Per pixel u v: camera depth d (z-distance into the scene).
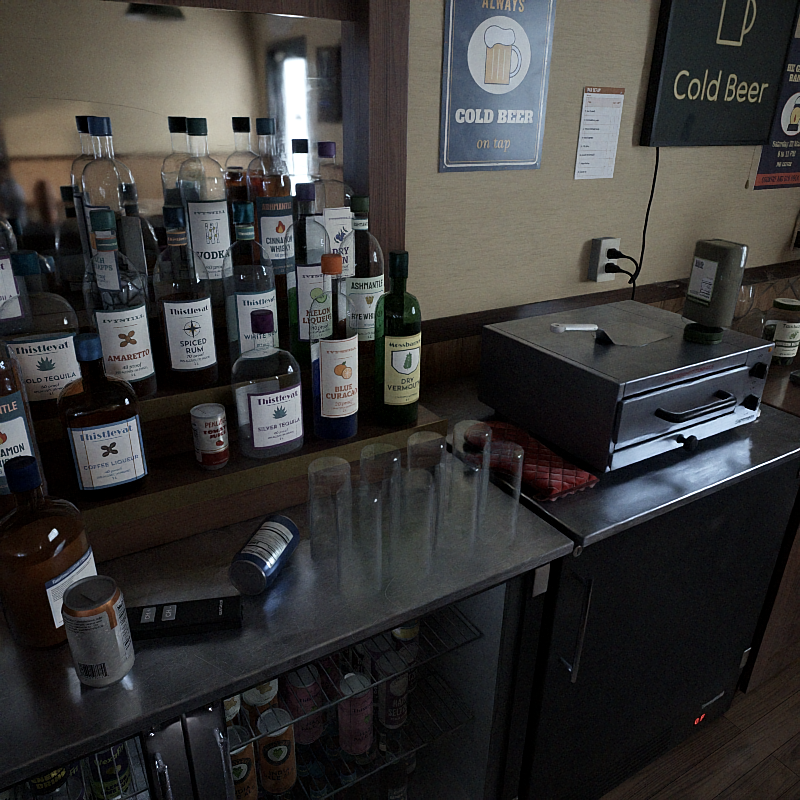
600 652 1.328
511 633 1.184
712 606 1.526
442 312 1.628
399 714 1.298
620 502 1.170
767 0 1.786
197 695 0.773
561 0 1.487
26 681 0.785
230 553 1.018
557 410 1.294
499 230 1.629
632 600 1.319
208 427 1.035
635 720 1.531
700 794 1.647
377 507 1.143
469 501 1.165
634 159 1.780
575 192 1.713
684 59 1.706
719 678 1.707
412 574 0.980
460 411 1.512
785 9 1.836
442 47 1.379
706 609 1.515
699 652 1.581
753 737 1.801
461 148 1.486
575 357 1.267
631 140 1.750
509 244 1.661
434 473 1.253
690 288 1.351
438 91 1.411
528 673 1.215
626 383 1.156
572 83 1.585
